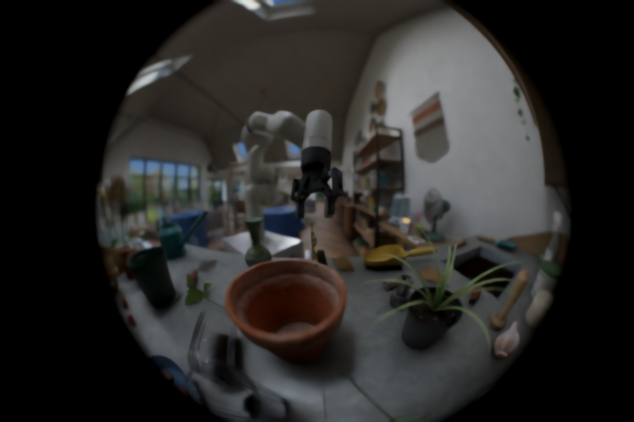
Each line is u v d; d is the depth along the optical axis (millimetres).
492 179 424
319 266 178
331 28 1001
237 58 1269
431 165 1008
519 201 238
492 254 304
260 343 63
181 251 293
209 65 1013
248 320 104
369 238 1784
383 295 256
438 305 125
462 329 102
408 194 1428
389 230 1104
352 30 1035
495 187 408
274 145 5895
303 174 333
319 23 799
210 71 1215
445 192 867
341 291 125
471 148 549
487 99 270
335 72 2444
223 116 3518
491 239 366
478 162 515
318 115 307
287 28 844
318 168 305
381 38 1046
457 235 733
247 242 659
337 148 6359
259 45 1145
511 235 285
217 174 6334
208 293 193
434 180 991
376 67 1623
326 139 308
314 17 597
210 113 2959
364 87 2460
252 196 622
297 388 62
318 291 175
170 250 242
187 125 2865
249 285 145
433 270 291
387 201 1773
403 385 53
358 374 87
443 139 782
